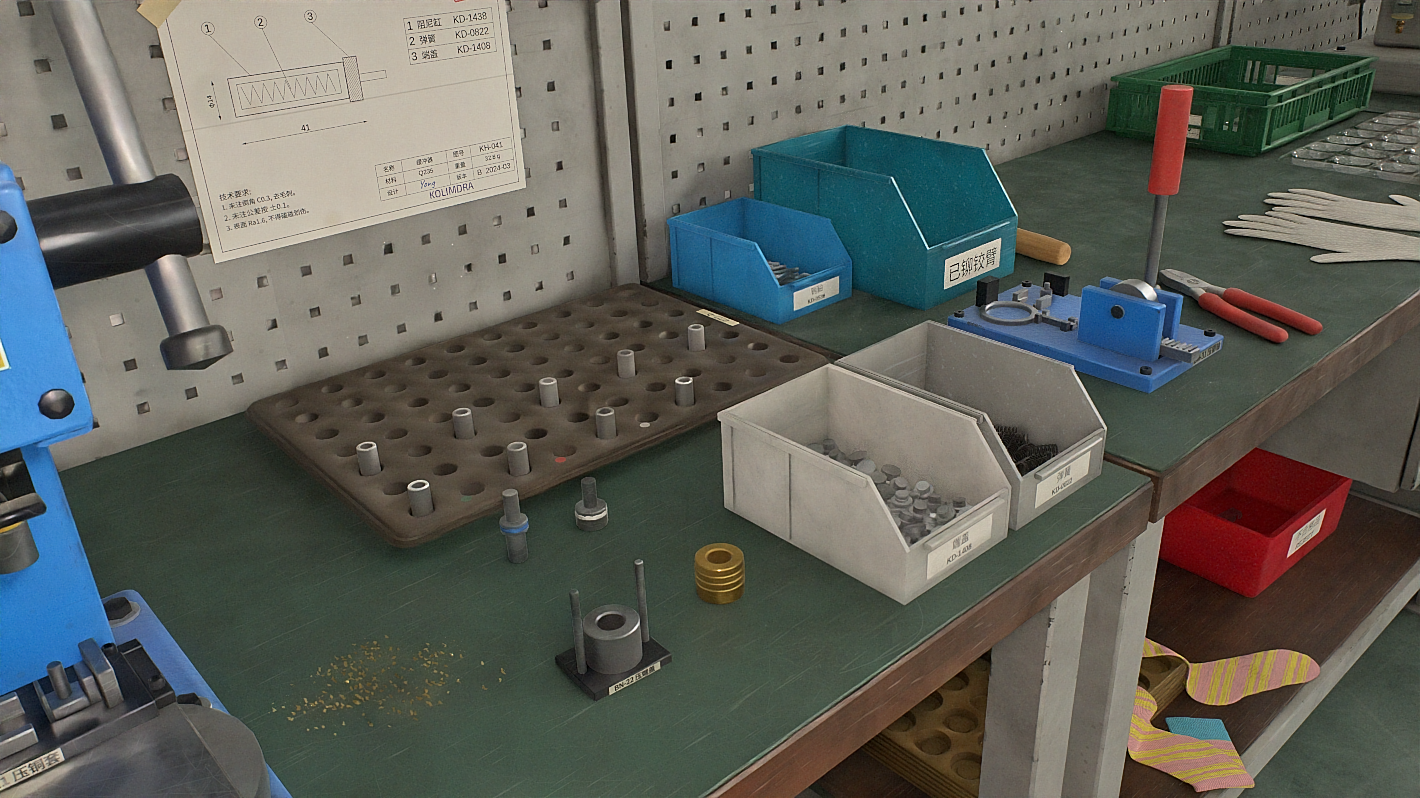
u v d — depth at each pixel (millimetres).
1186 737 1414
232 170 876
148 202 428
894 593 667
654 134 1135
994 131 1554
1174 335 938
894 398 758
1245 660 1542
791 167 1164
